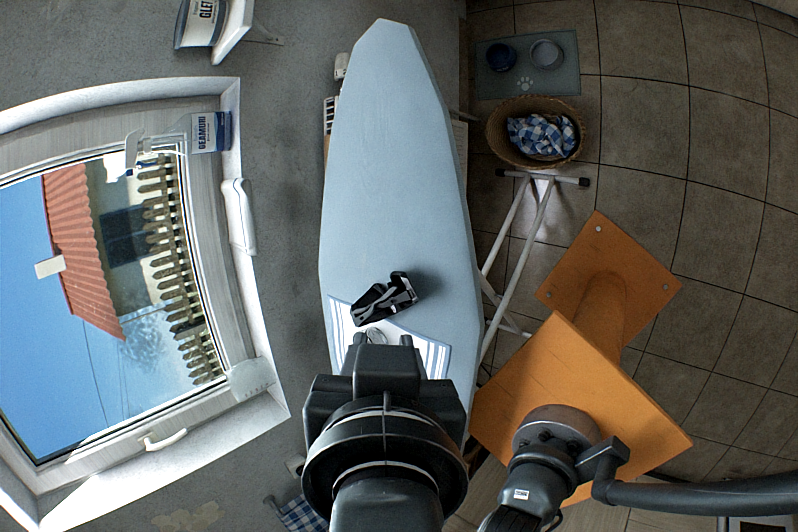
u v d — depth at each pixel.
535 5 0.789
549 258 1.110
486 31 0.957
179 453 0.570
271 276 0.660
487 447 0.528
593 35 0.713
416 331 0.432
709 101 0.533
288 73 0.546
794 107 0.282
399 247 0.408
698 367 0.767
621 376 0.330
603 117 0.815
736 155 0.526
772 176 0.441
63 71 0.174
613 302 0.721
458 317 0.375
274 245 0.649
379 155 0.384
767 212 0.487
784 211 0.432
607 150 0.846
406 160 0.359
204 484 0.559
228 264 0.707
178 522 0.478
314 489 0.102
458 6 0.921
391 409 0.117
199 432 0.660
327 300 0.571
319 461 0.099
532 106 0.917
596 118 0.832
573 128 0.847
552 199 1.037
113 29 0.217
